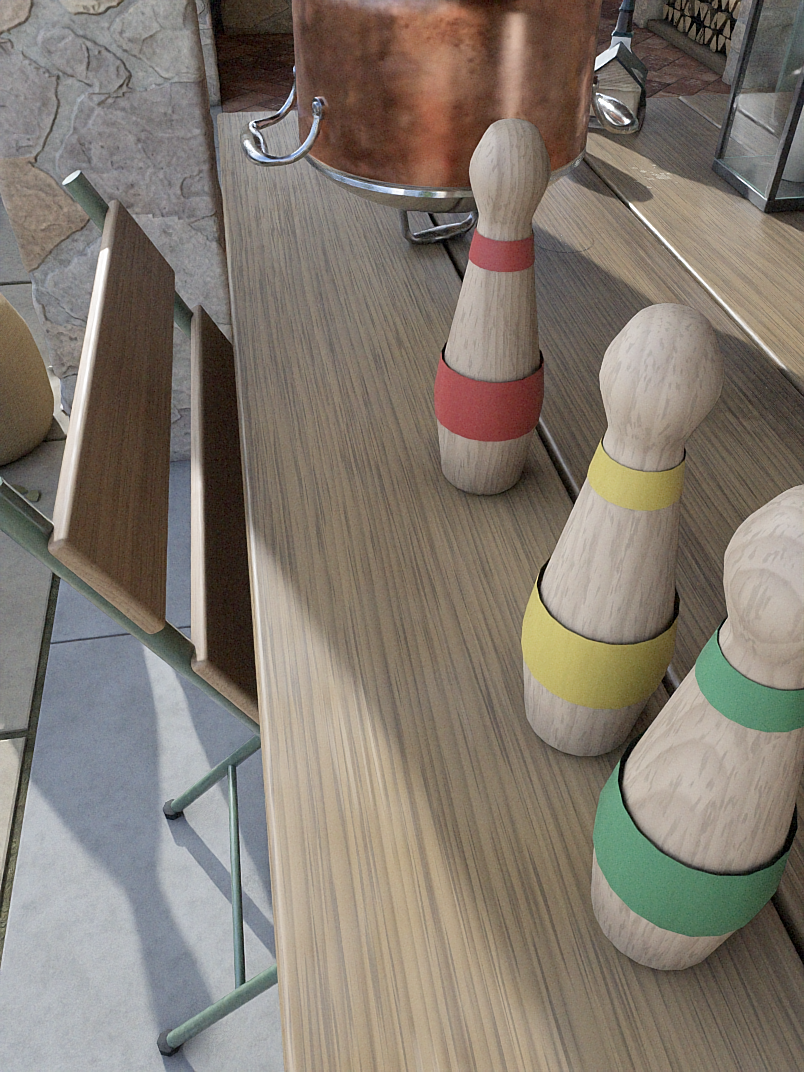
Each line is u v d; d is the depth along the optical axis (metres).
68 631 1.473
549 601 0.374
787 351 0.715
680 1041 0.331
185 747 1.309
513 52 0.644
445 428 0.542
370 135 0.689
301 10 0.682
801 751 0.266
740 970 0.351
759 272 0.823
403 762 0.419
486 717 0.440
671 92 3.871
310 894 0.370
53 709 1.355
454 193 0.704
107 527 0.460
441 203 0.717
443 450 0.560
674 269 0.824
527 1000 0.341
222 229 1.627
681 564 0.525
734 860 0.285
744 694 0.251
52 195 1.433
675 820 0.286
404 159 0.690
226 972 1.071
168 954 1.086
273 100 3.670
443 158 0.686
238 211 0.905
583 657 0.366
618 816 0.308
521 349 0.501
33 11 1.268
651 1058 0.327
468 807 0.402
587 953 0.355
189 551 1.625
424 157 0.686
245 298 0.764
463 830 0.394
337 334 0.721
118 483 0.494
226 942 1.098
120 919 1.117
